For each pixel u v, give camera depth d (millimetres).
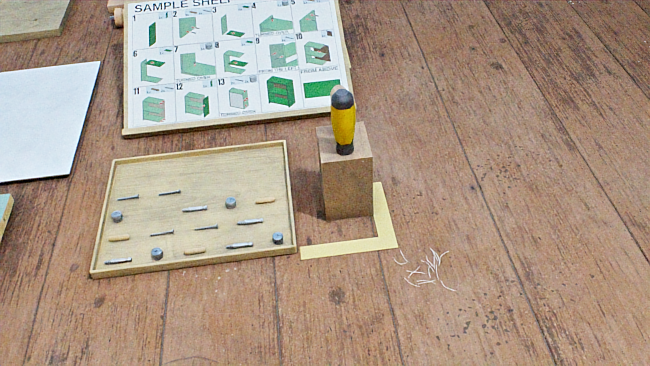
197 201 999
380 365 777
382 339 803
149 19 1231
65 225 982
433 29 1362
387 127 1121
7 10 1495
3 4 1520
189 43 1209
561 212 949
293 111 1139
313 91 1167
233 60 1194
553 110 1134
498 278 864
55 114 1182
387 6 1447
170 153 1072
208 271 900
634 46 1272
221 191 1013
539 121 1111
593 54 1258
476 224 939
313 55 1199
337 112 834
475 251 902
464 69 1243
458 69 1244
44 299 878
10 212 1008
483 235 923
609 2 1409
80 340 825
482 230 930
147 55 1197
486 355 779
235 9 1241
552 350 780
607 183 989
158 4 1246
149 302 865
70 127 1150
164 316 849
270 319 834
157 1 1249
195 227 957
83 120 1163
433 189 999
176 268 904
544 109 1136
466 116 1133
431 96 1182
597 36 1308
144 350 810
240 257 905
